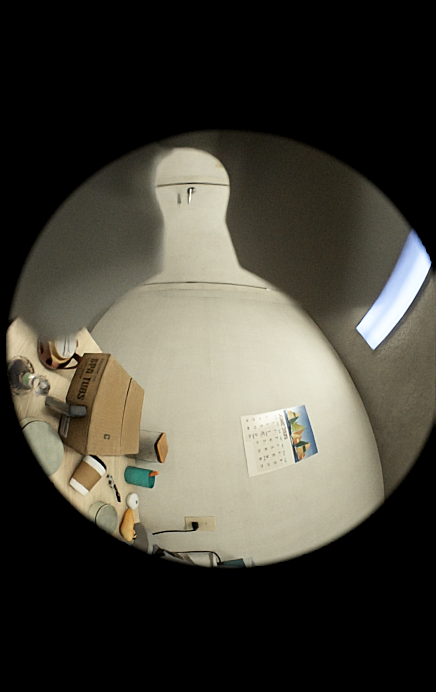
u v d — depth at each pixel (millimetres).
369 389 622
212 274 1127
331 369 860
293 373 796
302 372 809
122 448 199
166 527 168
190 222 731
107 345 732
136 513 165
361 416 584
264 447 489
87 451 98
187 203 598
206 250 943
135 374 643
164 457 348
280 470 412
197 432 511
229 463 432
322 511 210
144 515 183
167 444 413
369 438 457
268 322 1132
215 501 304
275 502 299
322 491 299
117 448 181
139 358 716
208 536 167
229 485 362
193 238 844
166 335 873
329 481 331
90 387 170
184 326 956
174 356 768
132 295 1131
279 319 1197
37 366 72
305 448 480
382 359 535
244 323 1070
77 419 122
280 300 1410
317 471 386
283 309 1354
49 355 84
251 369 780
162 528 158
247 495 331
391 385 434
